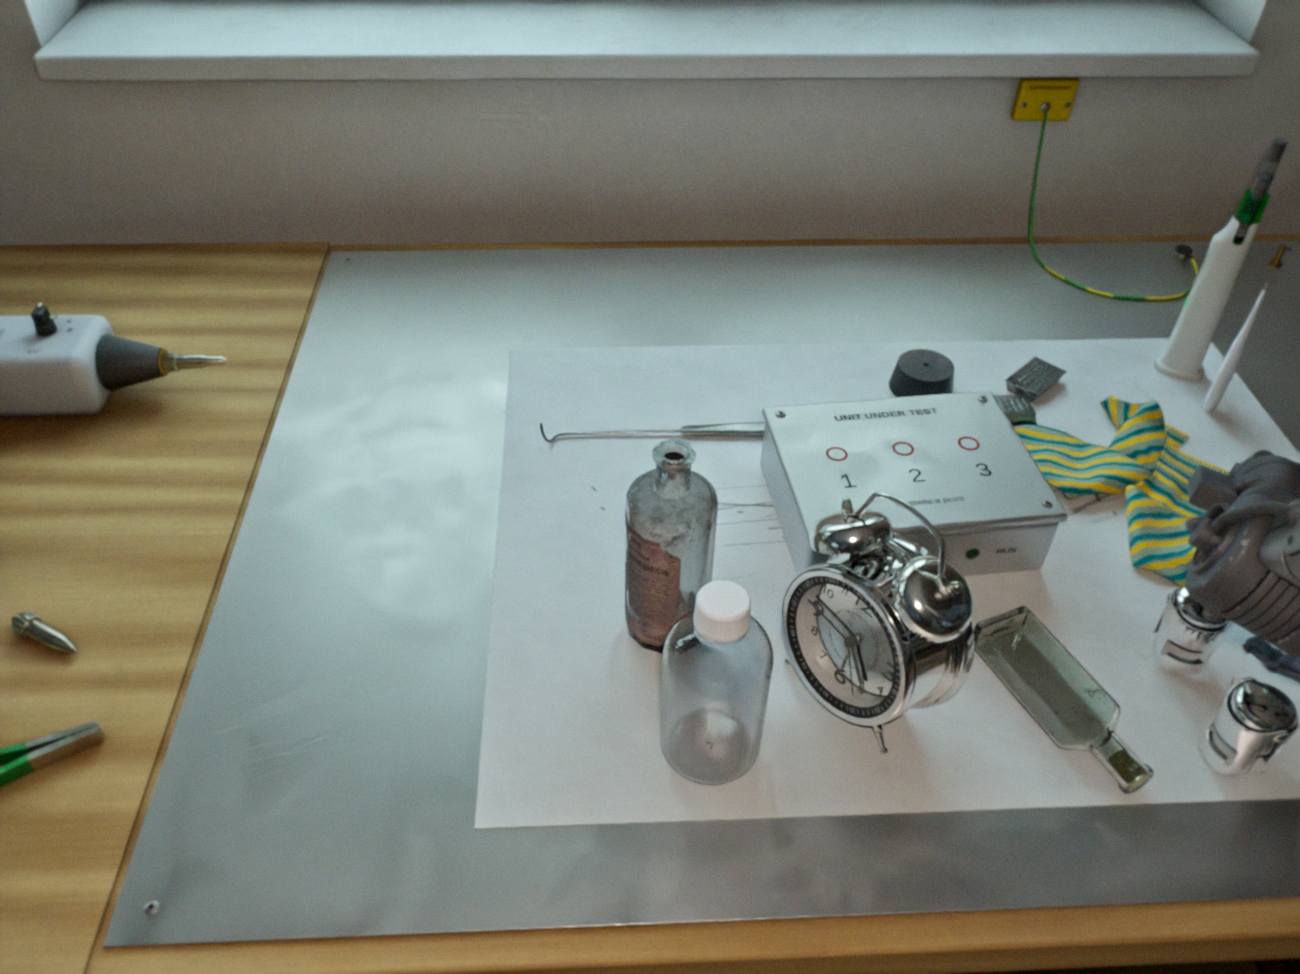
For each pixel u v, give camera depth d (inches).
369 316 39.55
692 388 36.50
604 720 26.31
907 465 30.16
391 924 22.44
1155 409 34.59
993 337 39.16
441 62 40.55
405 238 46.70
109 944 22.03
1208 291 35.26
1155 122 44.85
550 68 40.91
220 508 31.72
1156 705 26.91
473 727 26.14
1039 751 25.84
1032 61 41.66
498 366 37.33
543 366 37.32
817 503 28.93
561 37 41.98
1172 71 42.21
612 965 22.04
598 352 38.00
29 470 32.85
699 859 23.64
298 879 23.15
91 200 44.79
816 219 47.08
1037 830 24.30
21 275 41.24
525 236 46.93
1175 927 22.75
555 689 26.99
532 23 43.10
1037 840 24.11
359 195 45.25
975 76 41.98
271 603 29.02
